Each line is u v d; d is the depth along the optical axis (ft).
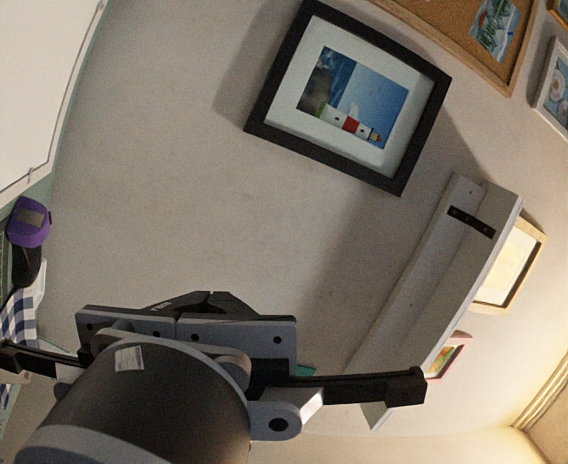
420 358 2.290
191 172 1.892
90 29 1.203
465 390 3.131
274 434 0.331
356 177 1.993
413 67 1.844
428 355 2.232
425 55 1.899
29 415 1.684
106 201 1.843
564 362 3.537
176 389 0.256
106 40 1.539
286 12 1.685
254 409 0.325
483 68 1.928
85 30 1.176
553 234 2.645
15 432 1.482
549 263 2.762
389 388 0.372
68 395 0.224
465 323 2.732
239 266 2.138
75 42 1.140
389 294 2.434
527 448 3.392
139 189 1.863
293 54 1.712
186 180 1.902
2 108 0.795
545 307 2.989
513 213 1.967
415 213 2.250
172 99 1.737
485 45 1.890
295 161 1.985
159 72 1.671
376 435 3.072
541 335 3.161
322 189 2.072
